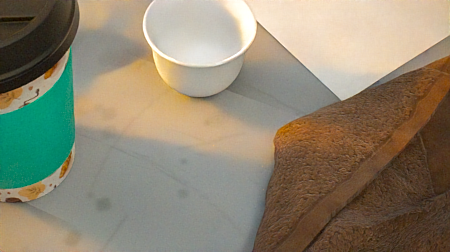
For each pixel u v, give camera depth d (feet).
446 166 1.371
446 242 1.229
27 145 1.204
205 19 1.515
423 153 1.391
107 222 1.328
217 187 1.370
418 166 1.373
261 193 1.360
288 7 1.662
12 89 1.056
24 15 1.064
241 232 1.310
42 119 1.178
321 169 1.280
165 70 1.413
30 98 1.120
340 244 1.167
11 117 1.127
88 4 1.685
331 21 1.629
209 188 1.369
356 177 1.265
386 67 1.541
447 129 1.422
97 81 1.539
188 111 1.484
